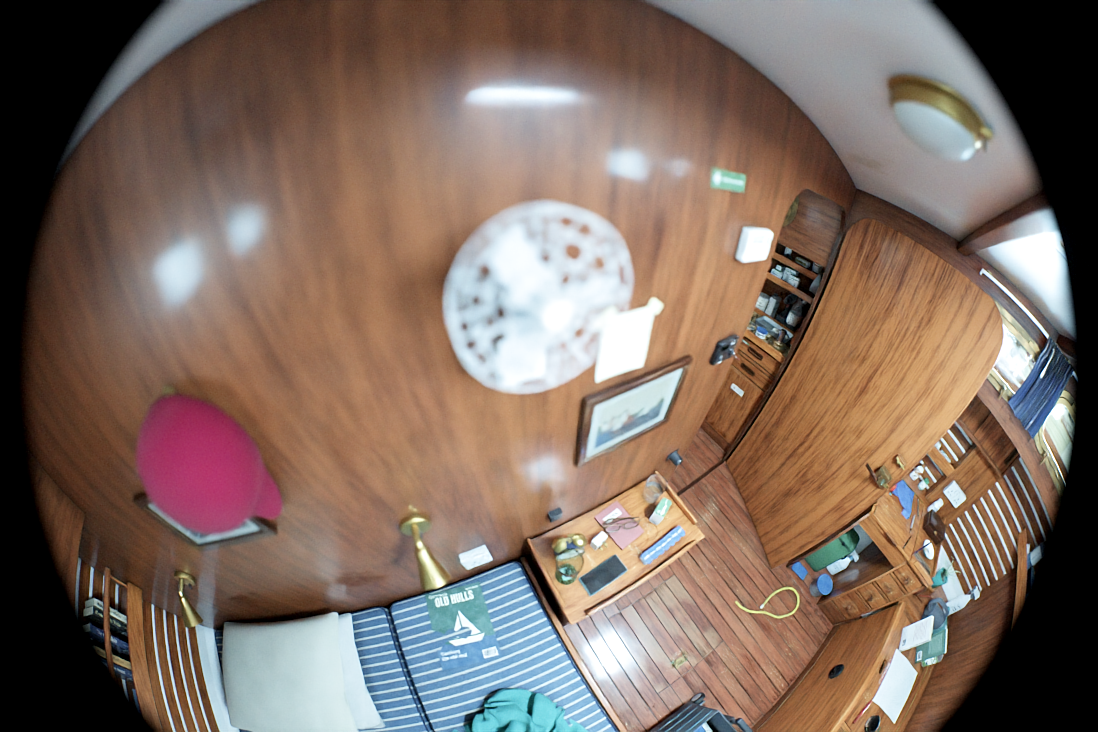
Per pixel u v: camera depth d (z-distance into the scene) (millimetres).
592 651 1070
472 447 493
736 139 348
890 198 523
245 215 161
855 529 1113
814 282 1092
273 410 277
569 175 295
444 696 562
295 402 290
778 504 1310
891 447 652
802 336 1212
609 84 239
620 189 333
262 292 208
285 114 132
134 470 154
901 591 511
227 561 346
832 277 937
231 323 201
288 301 229
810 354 1130
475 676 626
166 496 131
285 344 250
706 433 2098
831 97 229
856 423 848
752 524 1511
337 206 208
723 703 741
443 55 165
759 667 842
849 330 880
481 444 499
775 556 1251
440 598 830
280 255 202
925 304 486
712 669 906
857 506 779
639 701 842
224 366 215
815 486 1056
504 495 644
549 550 876
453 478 521
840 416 942
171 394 168
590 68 220
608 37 199
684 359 639
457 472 515
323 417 322
